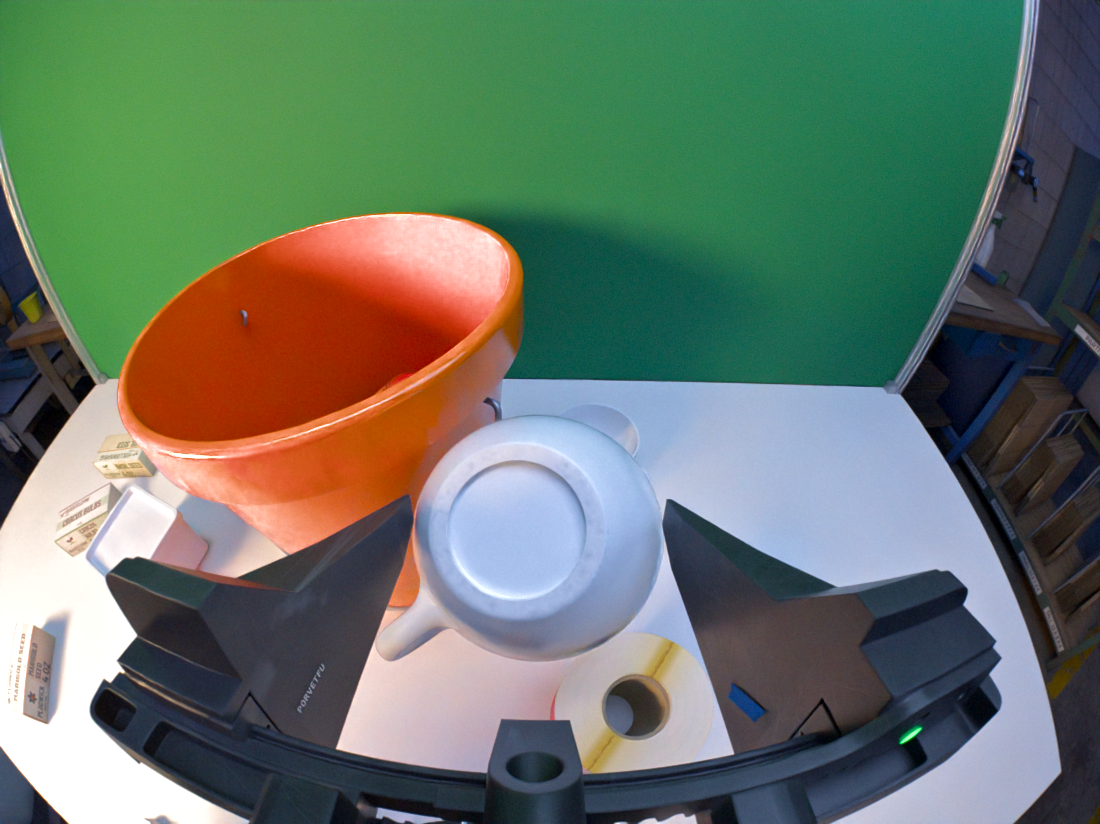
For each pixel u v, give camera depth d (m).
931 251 0.407
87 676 0.196
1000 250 1.307
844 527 0.395
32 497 0.332
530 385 0.567
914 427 0.514
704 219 0.415
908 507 0.406
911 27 0.217
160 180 0.337
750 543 0.390
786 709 0.056
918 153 0.320
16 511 0.302
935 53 0.228
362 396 0.403
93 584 0.278
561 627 0.099
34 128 0.206
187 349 0.227
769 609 0.067
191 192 0.358
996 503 1.116
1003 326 0.749
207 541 0.358
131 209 0.352
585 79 0.319
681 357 0.551
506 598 0.098
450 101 0.331
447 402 0.168
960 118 0.271
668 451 0.484
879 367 0.557
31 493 0.336
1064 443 0.888
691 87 0.318
